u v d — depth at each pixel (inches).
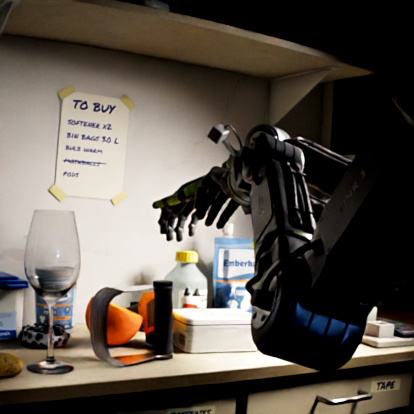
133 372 36.26
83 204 49.79
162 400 36.93
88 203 50.01
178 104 52.83
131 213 52.24
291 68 52.11
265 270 24.74
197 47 47.10
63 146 47.95
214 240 53.97
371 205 17.95
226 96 55.27
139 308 44.46
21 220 47.23
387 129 17.95
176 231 46.02
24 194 47.00
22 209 47.12
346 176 19.86
